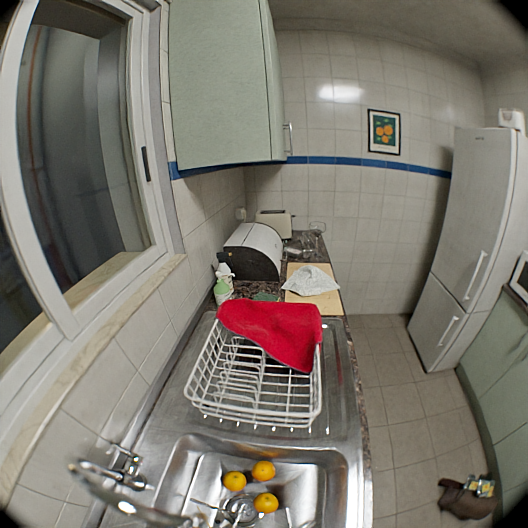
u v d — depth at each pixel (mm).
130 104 406
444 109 885
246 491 335
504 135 389
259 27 347
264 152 546
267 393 469
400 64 819
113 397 332
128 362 403
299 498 304
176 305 644
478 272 756
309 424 379
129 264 501
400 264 1587
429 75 782
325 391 474
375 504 466
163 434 369
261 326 618
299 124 1236
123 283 468
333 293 855
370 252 1594
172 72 445
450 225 1025
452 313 974
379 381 1228
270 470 359
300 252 1183
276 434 383
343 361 548
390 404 1040
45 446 126
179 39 379
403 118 1039
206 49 400
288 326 570
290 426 381
